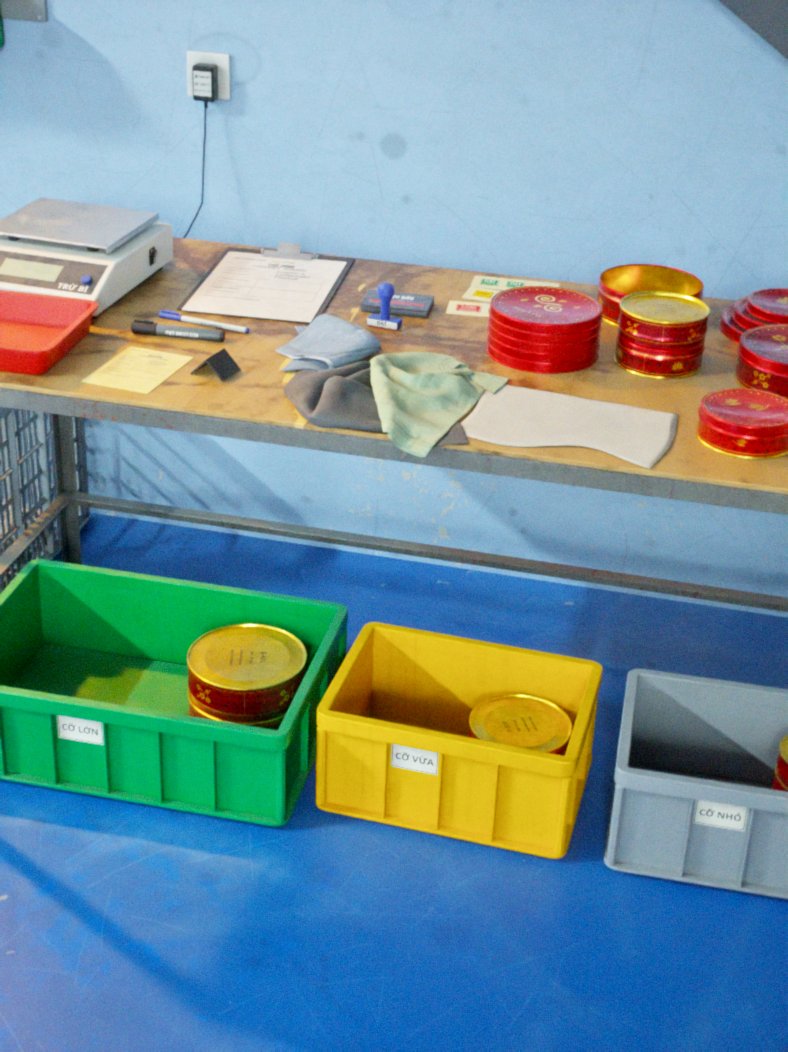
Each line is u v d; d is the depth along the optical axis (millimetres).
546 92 2825
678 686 2617
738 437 2081
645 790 2385
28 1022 2169
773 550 3126
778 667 3021
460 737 2446
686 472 2049
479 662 2696
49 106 3068
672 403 2246
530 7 2765
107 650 2953
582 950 2326
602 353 2407
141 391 2217
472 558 2949
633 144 2830
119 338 2393
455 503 3250
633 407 2223
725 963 2314
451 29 2815
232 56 2934
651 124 2806
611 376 2327
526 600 3209
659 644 3079
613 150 2843
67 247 2529
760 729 2623
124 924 2342
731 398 2153
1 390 2236
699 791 2366
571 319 2318
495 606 3184
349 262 2732
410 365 2301
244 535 3411
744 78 2734
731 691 2601
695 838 2426
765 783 2669
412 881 2446
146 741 2531
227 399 2206
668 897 2435
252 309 2512
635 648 3063
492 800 2487
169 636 2906
